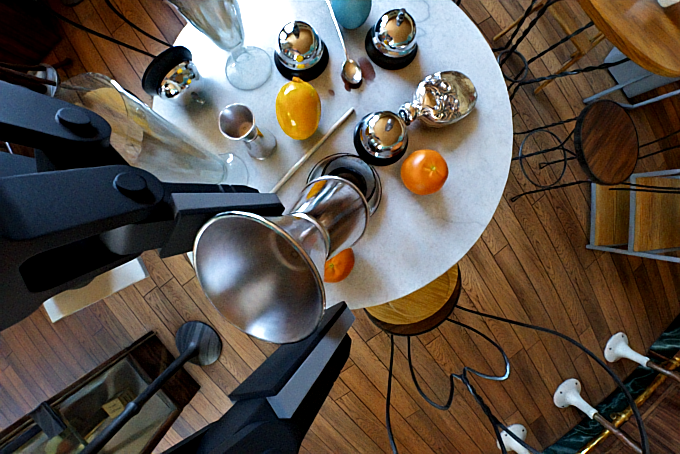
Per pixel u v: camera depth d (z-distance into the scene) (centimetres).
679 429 80.2
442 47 27.3
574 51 101.4
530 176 104.7
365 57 27.0
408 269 28.9
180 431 107.1
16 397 102.9
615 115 57.8
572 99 103.1
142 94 95.9
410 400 110.0
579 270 109.1
